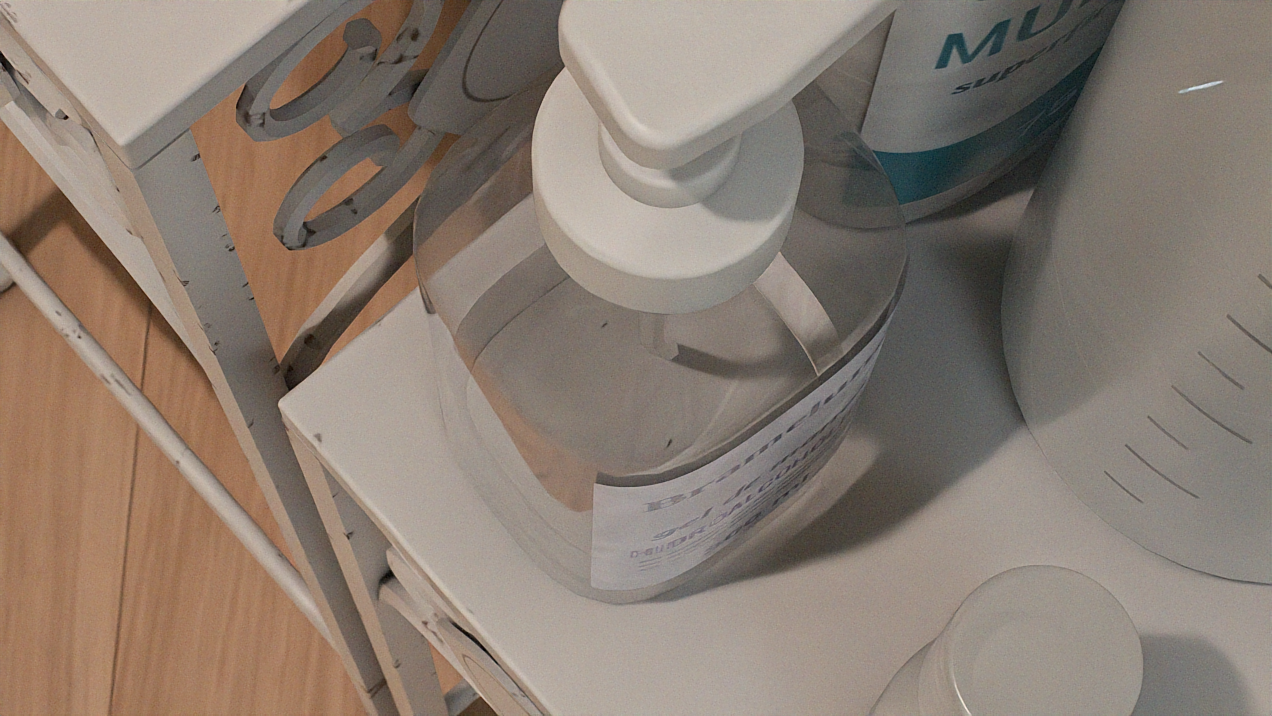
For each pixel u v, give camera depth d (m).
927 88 0.412
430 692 0.754
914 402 0.474
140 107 0.379
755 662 0.462
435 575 0.465
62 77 0.380
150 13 0.383
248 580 0.991
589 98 0.314
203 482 0.854
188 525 0.996
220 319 0.464
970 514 0.469
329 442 0.470
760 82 0.308
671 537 0.413
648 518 0.395
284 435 0.547
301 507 0.601
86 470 1.001
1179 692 0.462
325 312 0.524
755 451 0.389
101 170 0.458
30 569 0.991
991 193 0.484
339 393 0.473
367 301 0.524
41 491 0.998
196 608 0.988
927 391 0.474
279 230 0.466
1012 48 0.407
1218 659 0.463
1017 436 0.472
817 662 0.462
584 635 0.462
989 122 0.438
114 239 0.517
